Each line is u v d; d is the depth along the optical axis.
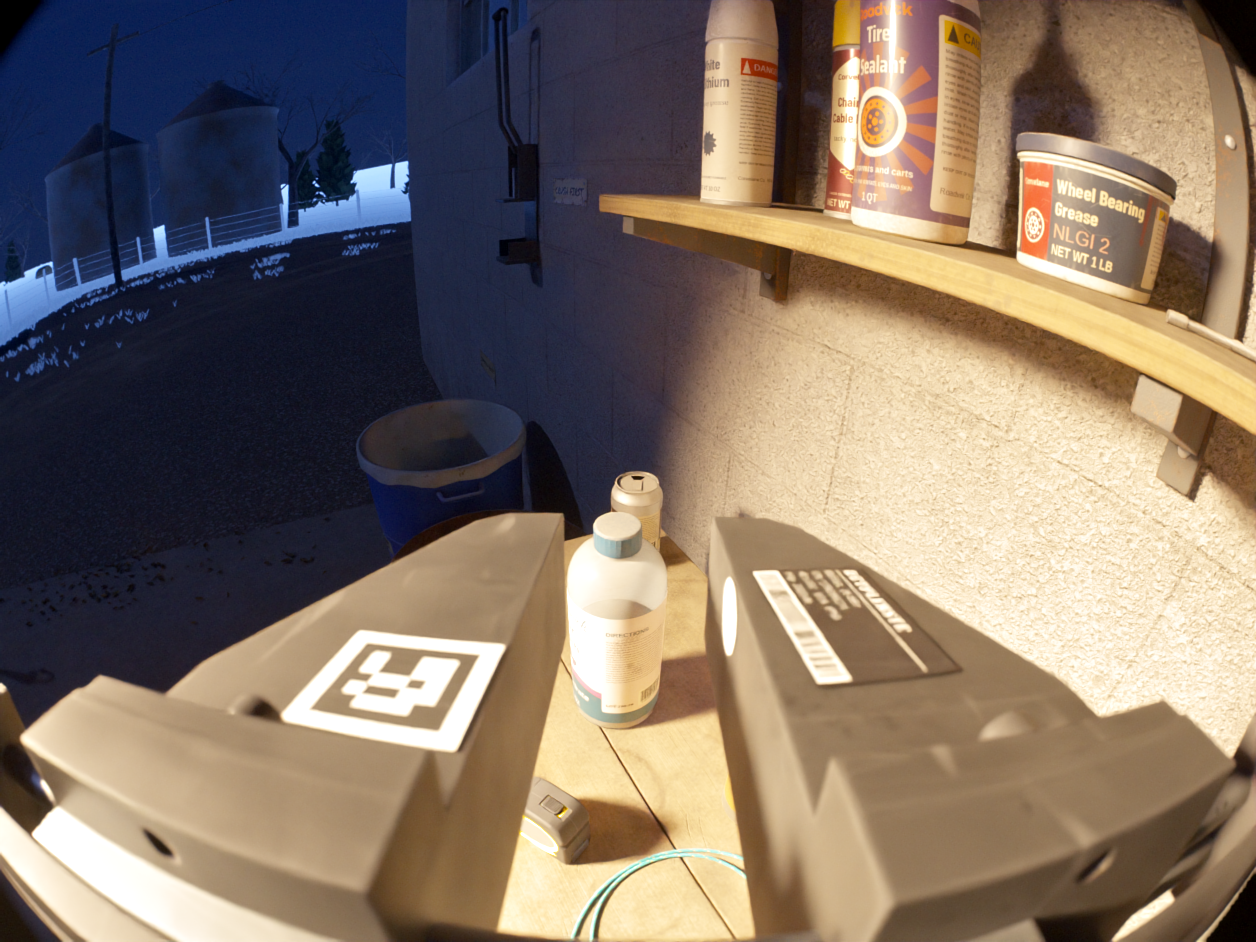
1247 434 0.234
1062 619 0.414
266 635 0.059
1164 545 0.314
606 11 0.865
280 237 15.533
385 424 1.687
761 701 0.057
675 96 0.769
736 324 0.783
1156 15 0.172
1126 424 0.336
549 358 1.529
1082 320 0.194
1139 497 0.334
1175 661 0.303
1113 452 0.352
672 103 0.779
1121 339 0.178
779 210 0.450
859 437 0.621
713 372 0.861
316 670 0.053
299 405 3.525
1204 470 0.275
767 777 0.051
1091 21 0.237
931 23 0.245
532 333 1.621
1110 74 0.249
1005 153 0.370
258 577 1.990
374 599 0.070
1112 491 0.357
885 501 0.603
